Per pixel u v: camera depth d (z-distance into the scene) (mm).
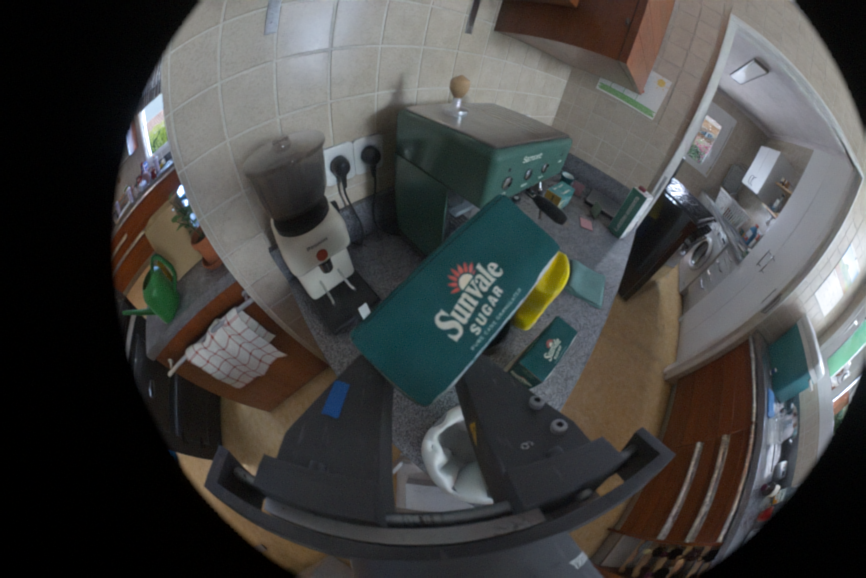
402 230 519
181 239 172
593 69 595
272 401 560
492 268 88
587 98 857
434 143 312
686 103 585
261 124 186
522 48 532
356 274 421
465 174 303
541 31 358
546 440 56
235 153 165
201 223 142
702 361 979
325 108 273
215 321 260
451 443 264
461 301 79
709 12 242
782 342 443
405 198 441
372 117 367
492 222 96
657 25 313
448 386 67
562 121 994
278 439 468
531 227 101
